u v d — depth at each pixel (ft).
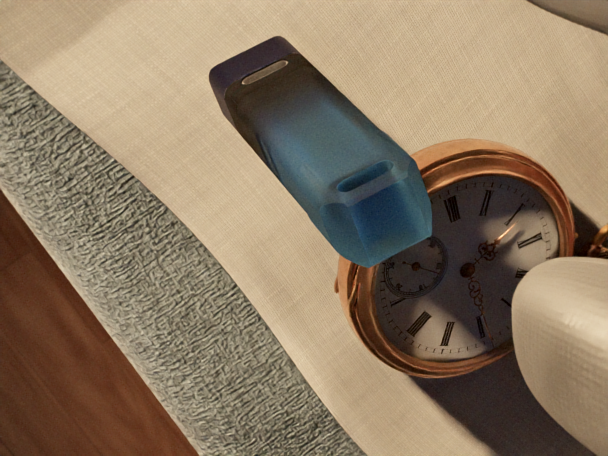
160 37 1.003
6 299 4.289
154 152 1.032
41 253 4.269
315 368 1.139
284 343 1.121
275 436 1.157
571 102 1.124
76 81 0.996
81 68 0.994
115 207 1.044
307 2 1.028
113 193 1.040
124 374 4.499
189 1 1.001
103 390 4.497
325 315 1.124
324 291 1.115
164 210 1.056
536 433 1.229
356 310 1.089
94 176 1.031
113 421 4.547
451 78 1.085
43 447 4.505
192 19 1.006
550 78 1.111
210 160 1.047
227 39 1.019
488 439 1.216
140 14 0.993
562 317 0.687
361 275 1.076
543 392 0.711
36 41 0.977
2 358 4.354
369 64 1.061
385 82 1.070
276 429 1.155
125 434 4.577
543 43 1.098
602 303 0.677
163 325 1.090
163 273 1.075
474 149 1.076
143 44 1.001
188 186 1.049
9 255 4.241
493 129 1.112
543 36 1.096
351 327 1.107
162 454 4.645
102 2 0.981
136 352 1.106
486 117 1.106
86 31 0.985
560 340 0.686
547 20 1.092
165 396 1.134
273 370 1.134
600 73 1.122
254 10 1.018
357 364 1.149
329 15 1.037
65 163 1.020
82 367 4.446
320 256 1.103
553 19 1.093
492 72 1.094
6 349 4.347
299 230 1.089
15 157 1.013
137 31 0.996
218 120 1.038
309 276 1.106
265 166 1.062
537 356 0.706
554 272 0.713
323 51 1.046
